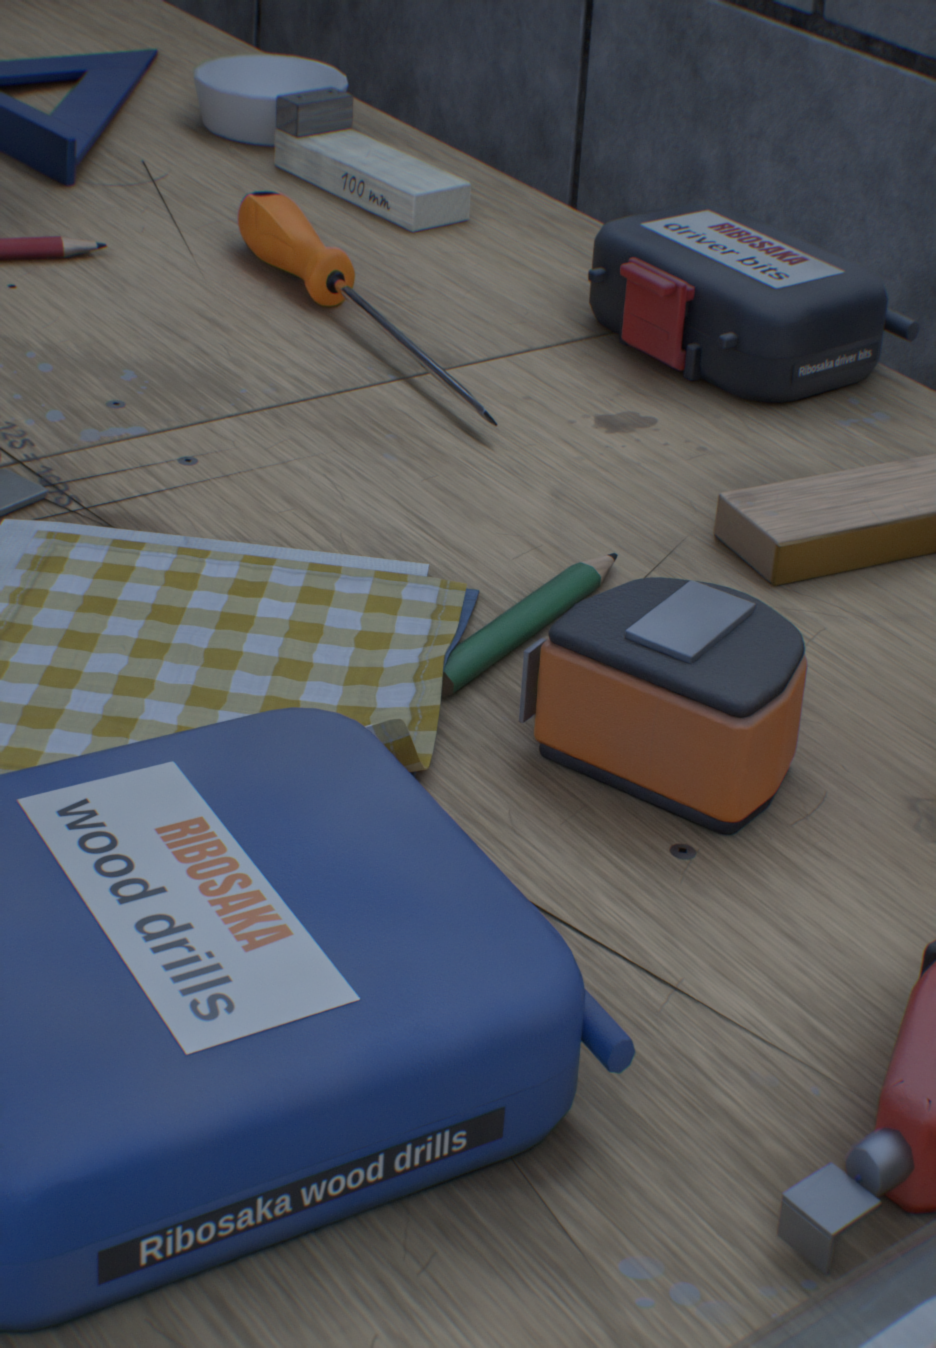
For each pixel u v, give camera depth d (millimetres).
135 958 524
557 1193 533
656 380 985
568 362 995
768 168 1454
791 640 691
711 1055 583
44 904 540
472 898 556
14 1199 462
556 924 627
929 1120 524
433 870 565
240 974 522
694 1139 554
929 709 750
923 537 847
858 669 771
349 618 764
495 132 1685
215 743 609
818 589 821
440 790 683
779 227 1456
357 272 1074
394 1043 507
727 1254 520
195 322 1000
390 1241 515
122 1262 481
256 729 617
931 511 847
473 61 1691
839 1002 607
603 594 707
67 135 1143
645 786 681
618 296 1013
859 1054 588
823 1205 516
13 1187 462
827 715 741
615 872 652
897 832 683
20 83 1304
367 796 592
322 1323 492
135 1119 477
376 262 1088
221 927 537
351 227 1130
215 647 738
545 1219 525
